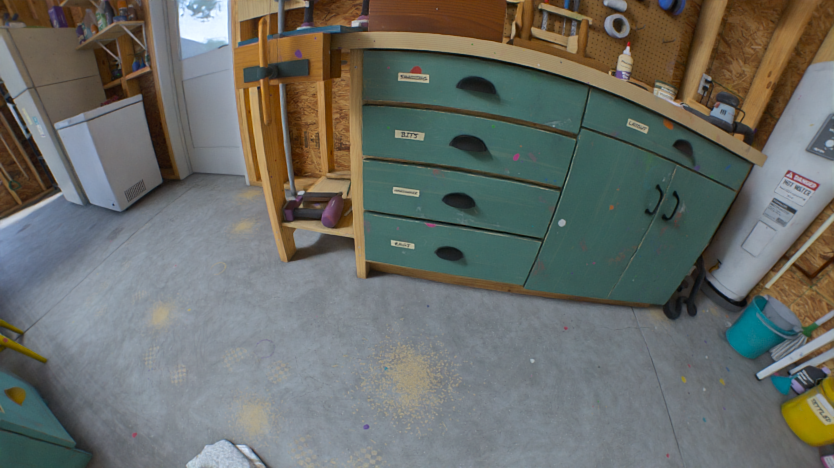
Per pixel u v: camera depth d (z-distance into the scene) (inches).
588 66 21.06
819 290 20.94
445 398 29.59
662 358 31.26
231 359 30.17
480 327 38.49
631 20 29.46
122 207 53.55
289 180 63.13
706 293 42.84
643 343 34.34
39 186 63.29
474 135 28.07
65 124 35.47
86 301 29.85
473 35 22.12
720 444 17.25
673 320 37.64
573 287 37.48
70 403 16.37
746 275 33.39
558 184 29.14
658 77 33.81
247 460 19.29
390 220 36.53
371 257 40.99
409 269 45.22
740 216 34.40
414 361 33.67
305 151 66.96
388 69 25.38
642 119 21.81
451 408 28.52
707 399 23.16
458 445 24.70
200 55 52.22
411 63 24.65
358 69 26.38
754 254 30.97
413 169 31.76
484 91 24.22
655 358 31.53
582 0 30.52
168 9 42.75
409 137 29.53
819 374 15.87
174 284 38.58
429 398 29.55
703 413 21.61
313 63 22.41
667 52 30.16
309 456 22.25
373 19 22.03
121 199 52.73
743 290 34.75
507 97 24.91
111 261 39.65
